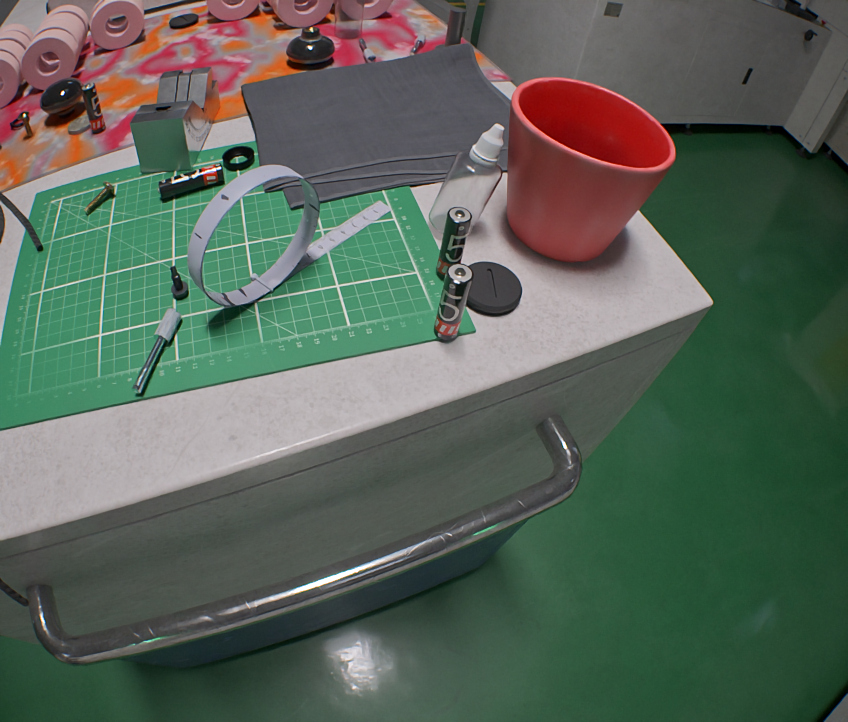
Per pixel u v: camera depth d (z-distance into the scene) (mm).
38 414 250
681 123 2600
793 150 2787
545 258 362
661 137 312
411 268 338
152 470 248
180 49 501
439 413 302
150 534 278
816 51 2204
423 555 332
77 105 428
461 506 514
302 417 276
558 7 1801
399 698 1013
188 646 645
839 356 1763
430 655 1078
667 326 354
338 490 337
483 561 1005
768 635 1132
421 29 566
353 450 294
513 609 1156
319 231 347
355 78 464
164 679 952
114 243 324
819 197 2492
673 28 1813
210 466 254
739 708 1014
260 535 351
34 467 235
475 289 327
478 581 1188
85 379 266
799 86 2442
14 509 220
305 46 459
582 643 1117
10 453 236
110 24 500
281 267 319
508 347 316
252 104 417
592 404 423
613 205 303
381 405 286
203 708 932
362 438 286
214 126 413
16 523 216
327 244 341
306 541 404
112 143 391
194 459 255
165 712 908
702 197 2189
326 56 471
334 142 398
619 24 1724
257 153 390
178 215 344
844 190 2657
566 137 363
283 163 377
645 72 1993
